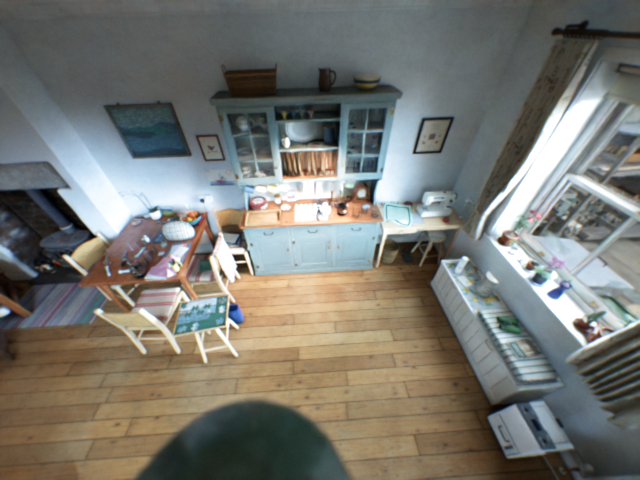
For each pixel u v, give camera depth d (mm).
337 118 2125
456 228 2841
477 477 1766
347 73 2140
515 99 2092
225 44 1957
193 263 2736
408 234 3528
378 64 2108
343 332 2602
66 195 2417
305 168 2697
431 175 2893
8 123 1950
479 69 2177
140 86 2117
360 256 3079
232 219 3079
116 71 2036
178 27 1871
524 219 2222
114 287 2517
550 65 1635
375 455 1866
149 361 2418
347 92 2010
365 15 1886
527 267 2111
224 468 277
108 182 2692
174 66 2035
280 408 379
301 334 2594
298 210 2800
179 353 2461
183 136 2398
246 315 2775
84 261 2583
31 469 1845
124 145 2451
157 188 2801
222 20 1858
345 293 2970
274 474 278
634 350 1341
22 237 3096
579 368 1611
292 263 3108
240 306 2864
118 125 2297
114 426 2033
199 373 2326
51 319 2778
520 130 1903
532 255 2223
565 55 1523
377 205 2846
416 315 2733
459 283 2495
